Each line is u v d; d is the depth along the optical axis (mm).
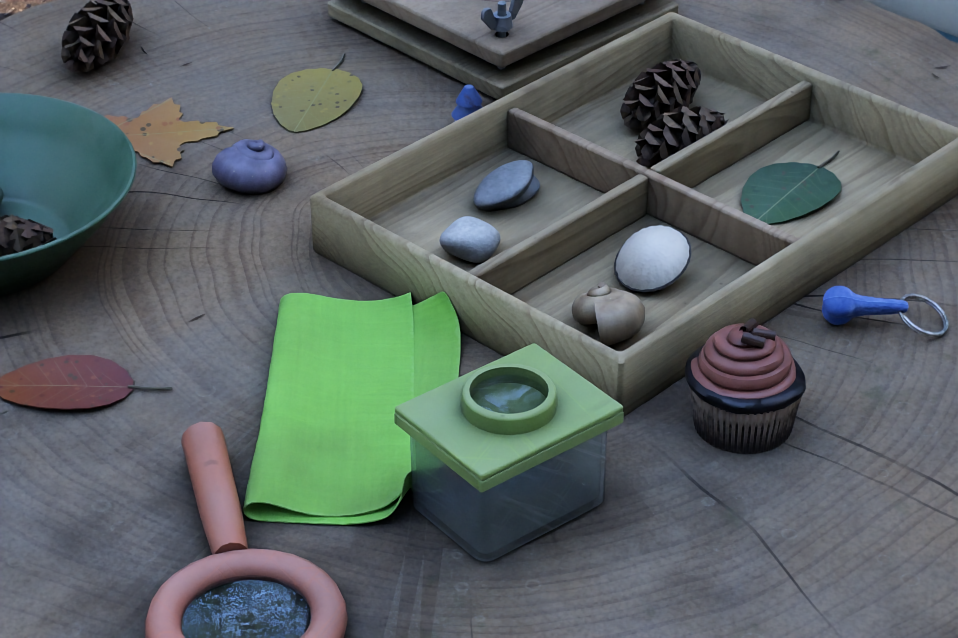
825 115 1479
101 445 1210
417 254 1296
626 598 1108
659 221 1386
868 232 1353
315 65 1567
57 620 1096
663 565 1129
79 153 1401
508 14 1509
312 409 1226
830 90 1467
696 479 1185
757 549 1139
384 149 1471
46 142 1413
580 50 1554
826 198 1401
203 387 1254
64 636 1086
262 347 1286
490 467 1090
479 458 1096
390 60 1573
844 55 1578
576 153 1415
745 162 1444
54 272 1350
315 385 1244
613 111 1500
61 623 1094
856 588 1114
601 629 1090
